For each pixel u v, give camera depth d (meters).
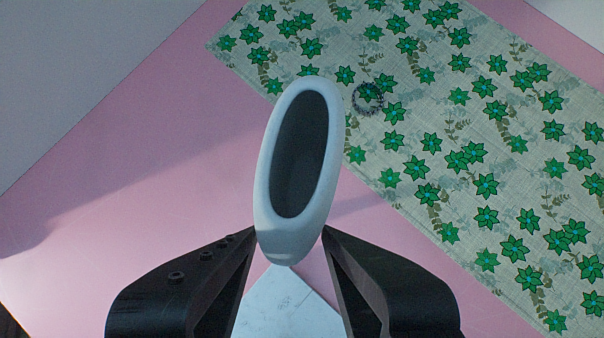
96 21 0.455
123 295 0.065
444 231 0.505
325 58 0.570
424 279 0.074
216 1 0.600
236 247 0.102
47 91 0.469
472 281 0.490
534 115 0.539
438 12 0.583
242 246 0.111
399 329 0.066
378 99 0.552
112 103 0.563
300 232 0.093
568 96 0.545
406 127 0.540
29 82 0.438
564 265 0.490
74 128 0.555
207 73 0.570
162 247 0.511
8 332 0.998
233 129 0.548
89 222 0.521
